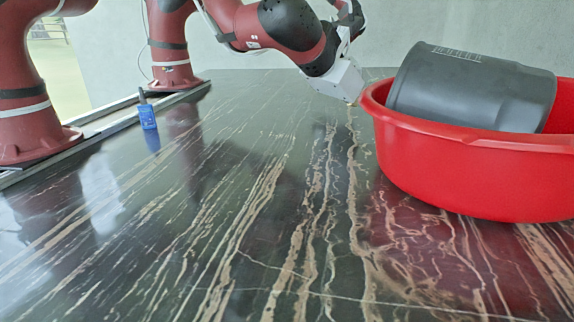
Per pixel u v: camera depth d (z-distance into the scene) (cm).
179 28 112.6
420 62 47.5
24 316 33.0
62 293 35.4
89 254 41.0
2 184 58.1
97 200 53.1
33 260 40.6
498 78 43.6
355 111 91.5
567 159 35.3
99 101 319.6
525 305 31.4
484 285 33.8
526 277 34.5
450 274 35.3
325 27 64.1
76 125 89.9
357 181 54.8
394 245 39.8
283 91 118.1
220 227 44.8
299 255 39.0
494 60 46.2
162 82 118.9
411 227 42.9
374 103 47.3
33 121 64.7
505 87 42.8
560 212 39.6
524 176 37.2
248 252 39.9
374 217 45.3
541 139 33.0
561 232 40.8
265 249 40.2
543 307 31.2
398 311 31.3
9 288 36.5
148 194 54.0
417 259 37.5
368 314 31.2
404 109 47.8
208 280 36.0
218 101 109.0
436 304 31.9
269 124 84.5
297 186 54.2
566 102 55.8
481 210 41.4
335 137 73.8
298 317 31.2
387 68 150.7
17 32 58.5
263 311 32.0
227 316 31.7
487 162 37.8
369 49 257.4
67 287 36.2
